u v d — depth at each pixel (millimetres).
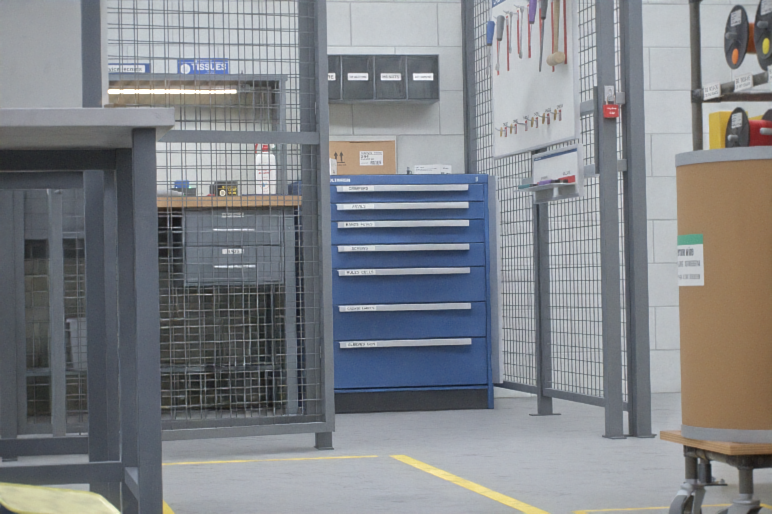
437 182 8408
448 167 9001
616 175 6760
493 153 8370
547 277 7937
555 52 7293
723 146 6355
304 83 6569
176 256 8448
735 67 5048
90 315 4184
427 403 8395
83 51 4191
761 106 9457
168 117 3418
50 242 6118
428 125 9143
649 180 9343
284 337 8997
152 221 3450
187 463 6112
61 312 6110
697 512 4053
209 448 6670
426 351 8387
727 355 3814
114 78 8591
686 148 9381
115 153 3922
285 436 7133
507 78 8138
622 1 6841
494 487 5222
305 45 6572
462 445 6585
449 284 8411
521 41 7782
